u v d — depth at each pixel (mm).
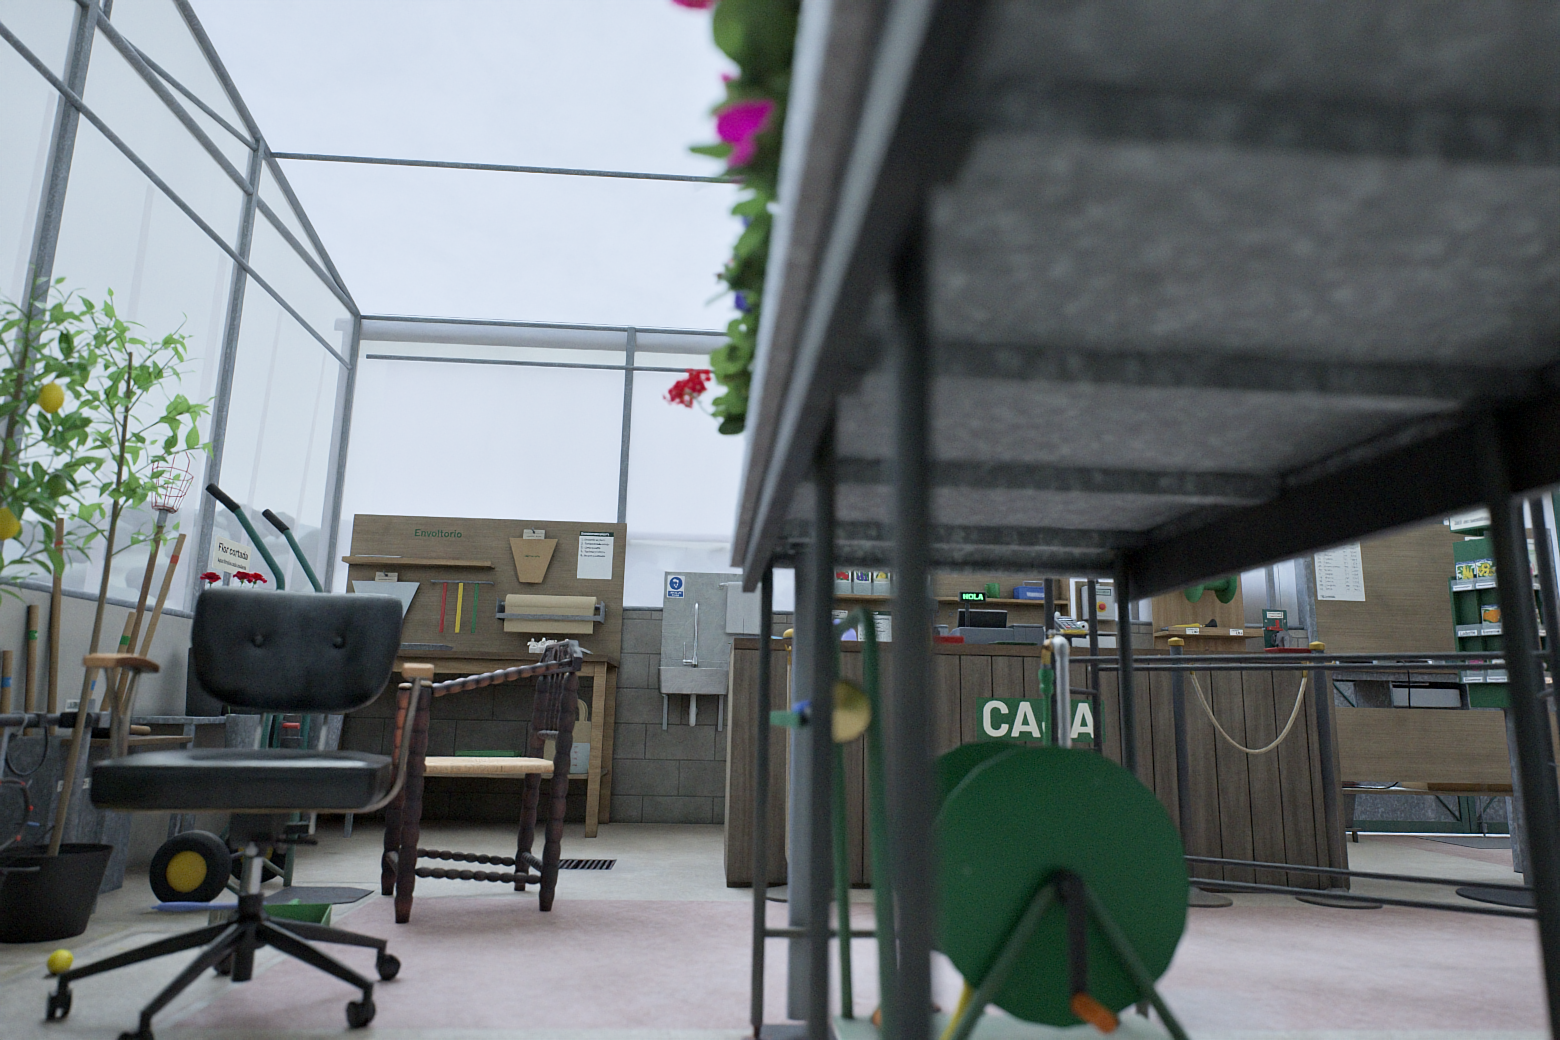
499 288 6022
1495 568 1116
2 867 2590
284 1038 1897
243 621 2390
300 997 2165
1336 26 588
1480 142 661
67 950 2523
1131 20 587
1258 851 3799
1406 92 648
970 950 1349
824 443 1075
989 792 1392
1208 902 3478
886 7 450
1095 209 804
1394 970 2624
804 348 814
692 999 2216
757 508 1562
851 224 545
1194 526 1961
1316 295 955
